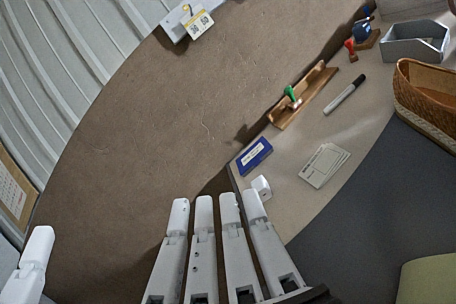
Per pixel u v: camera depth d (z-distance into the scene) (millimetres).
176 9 338
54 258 408
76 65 413
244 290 52
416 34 207
